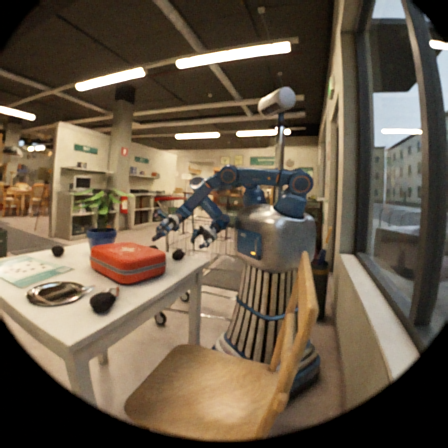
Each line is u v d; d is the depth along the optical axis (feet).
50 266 2.480
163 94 19.061
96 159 15.800
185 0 8.812
